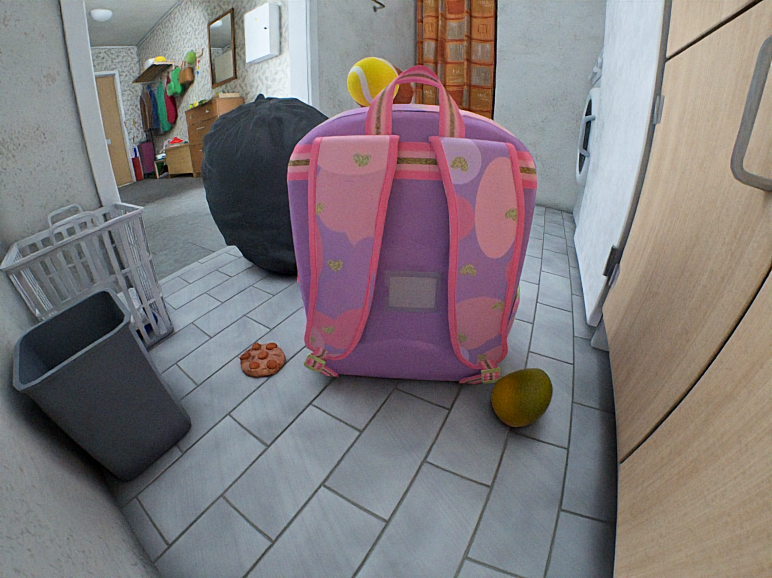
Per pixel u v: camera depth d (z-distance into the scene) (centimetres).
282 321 63.6
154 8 220.5
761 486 6.6
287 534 26.5
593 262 59.2
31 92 30.6
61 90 35.9
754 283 11.1
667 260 25.3
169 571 19.6
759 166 10.8
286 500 30.4
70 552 10.5
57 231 43.7
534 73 122.2
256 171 63.9
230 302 69.7
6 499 8.5
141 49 306.3
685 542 9.5
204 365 50.4
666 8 21.3
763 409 8.3
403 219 34.1
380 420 42.2
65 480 17.0
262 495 30.6
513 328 60.8
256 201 67.7
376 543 26.4
